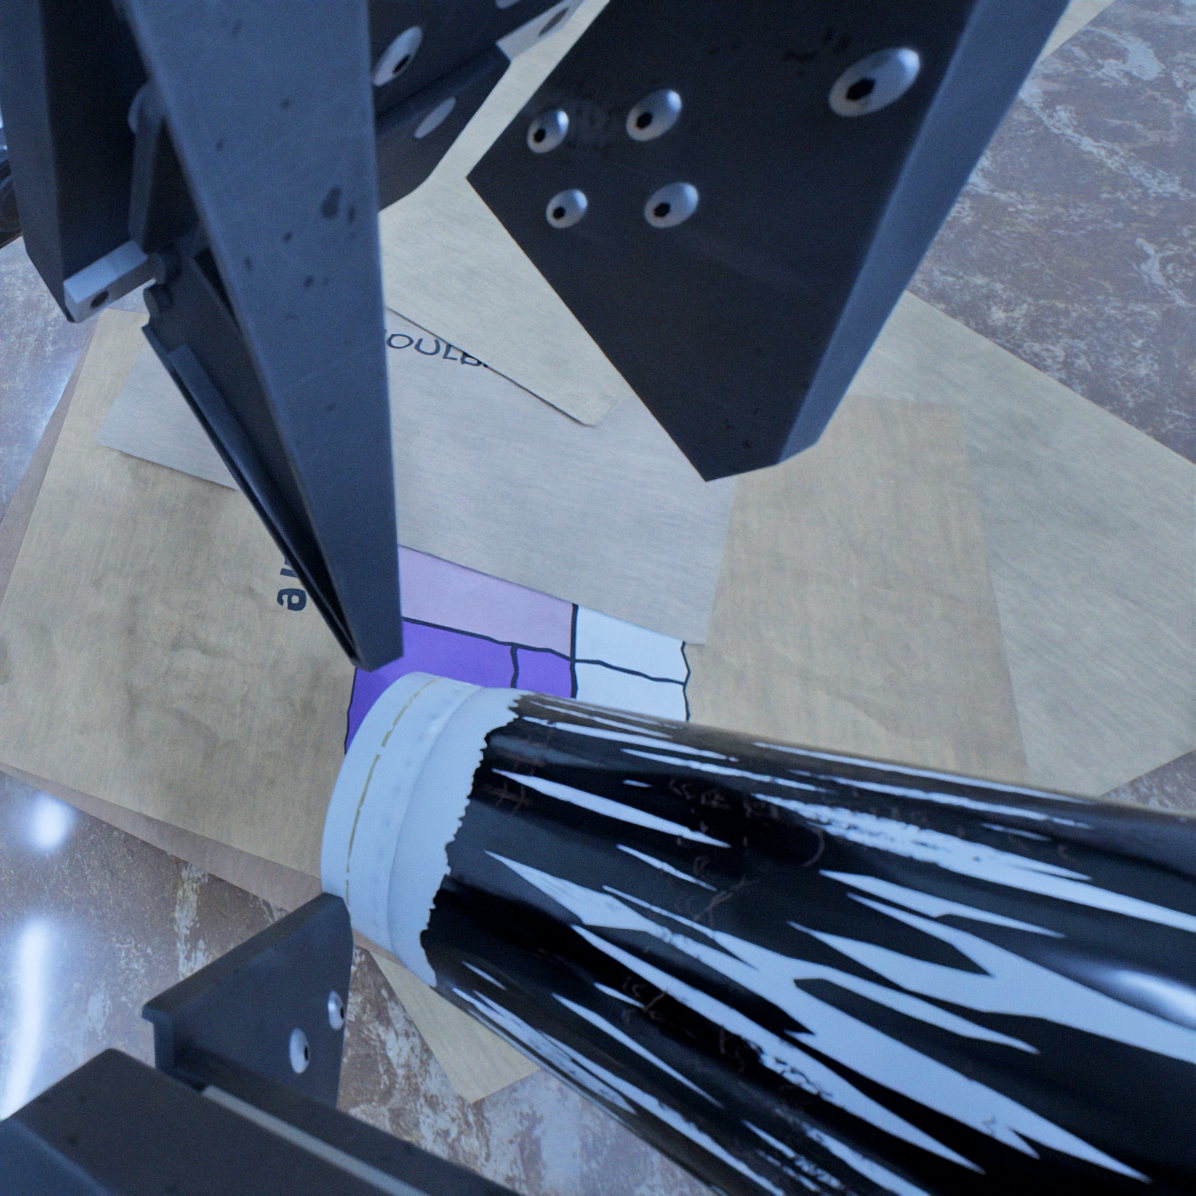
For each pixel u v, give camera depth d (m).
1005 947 0.061
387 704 0.123
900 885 0.068
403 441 0.253
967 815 0.070
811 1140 0.067
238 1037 0.079
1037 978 0.059
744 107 0.069
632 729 0.098
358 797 0.116
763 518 0.217
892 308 0.072
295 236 0.051
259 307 0.054
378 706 0.124
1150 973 0.055
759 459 0.086
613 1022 0.082
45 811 0.231
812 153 0.066
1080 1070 0.055
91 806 0.227
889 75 0.058
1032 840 0.066
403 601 0.230
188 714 0.231
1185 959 0.055
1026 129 0.254
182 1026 0.070
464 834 0.099
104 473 0.277
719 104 0.071
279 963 0.093
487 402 0.252
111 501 0.271
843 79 0.061
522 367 0.253
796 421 0.080
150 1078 0.060
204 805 0.218
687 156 0.076
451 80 0.078
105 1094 0.057
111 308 0.316
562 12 0.091
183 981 0.079
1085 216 0.237
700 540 0.216
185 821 0.218
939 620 0.196
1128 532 0.196
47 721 0.241
